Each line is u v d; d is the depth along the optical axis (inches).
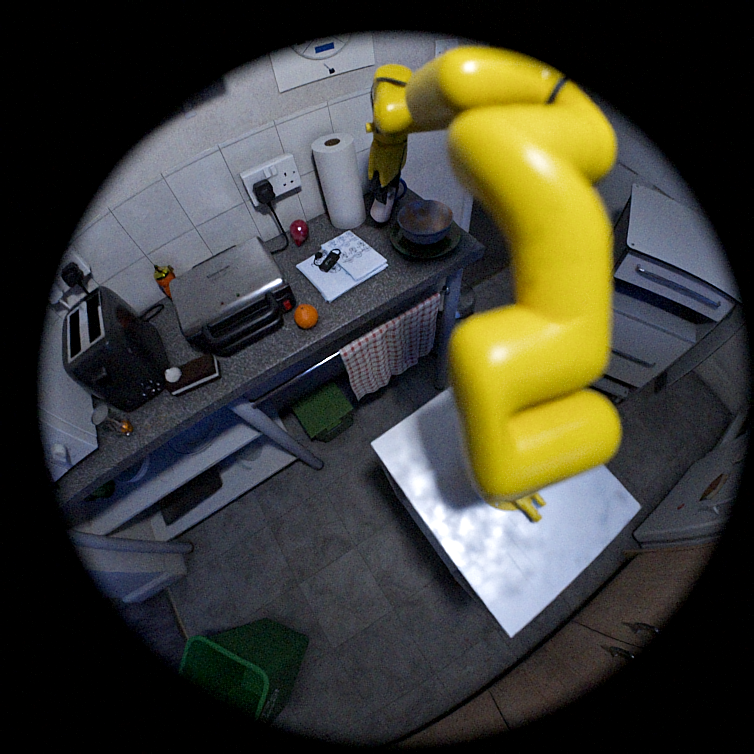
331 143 29.61
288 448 45.83
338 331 30.11
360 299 31.11
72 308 24.10
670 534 40.40
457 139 9.60
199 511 51.67
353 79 27.49
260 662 32.99
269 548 54.25
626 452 57.03
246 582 51.84
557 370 10.17
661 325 41.45
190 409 27.03
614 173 52.02
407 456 24.30
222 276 28.31
